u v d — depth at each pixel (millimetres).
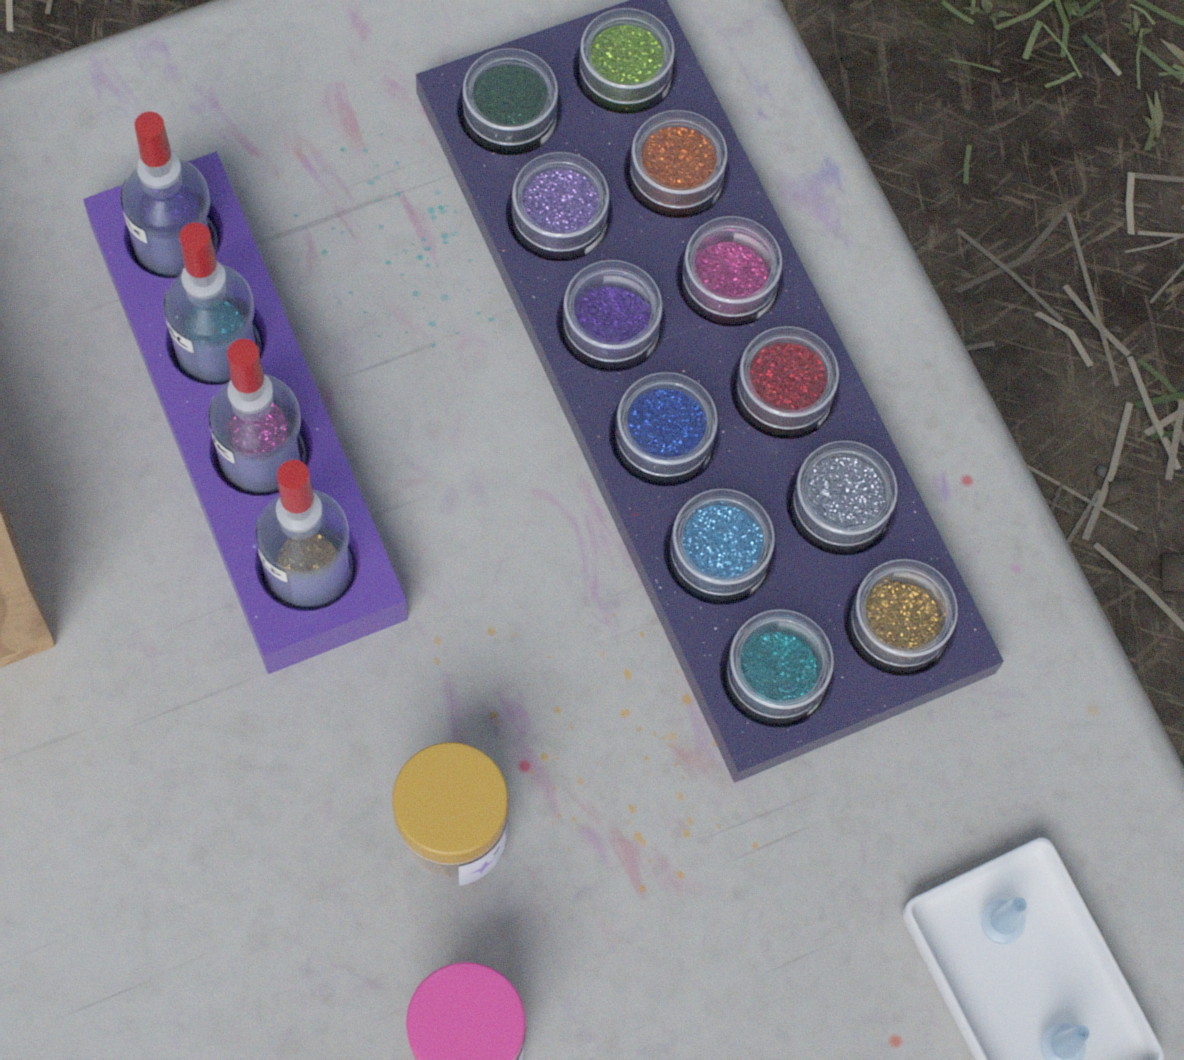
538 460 773
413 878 723
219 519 742
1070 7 1711
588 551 763
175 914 716
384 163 809
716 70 828
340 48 824
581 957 717
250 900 718
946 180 1666
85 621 747
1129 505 1585
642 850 730
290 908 718
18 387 774
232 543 739
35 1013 703
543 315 778
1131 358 1622
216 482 746
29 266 790
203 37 824
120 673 742
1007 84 1696
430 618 753
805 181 814
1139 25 1719
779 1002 715
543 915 721
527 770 737
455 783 693
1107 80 1701
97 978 708
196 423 753
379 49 825
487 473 771
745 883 727
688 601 746
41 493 761
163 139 717
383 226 801
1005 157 1674
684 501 758
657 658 751
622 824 732
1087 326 1631
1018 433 1600
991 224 1655
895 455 767
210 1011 706
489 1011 670
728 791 737
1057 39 1708
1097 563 1569
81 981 707
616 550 764
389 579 738
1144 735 750
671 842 731
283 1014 707
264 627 730
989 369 1615
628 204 794
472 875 713
